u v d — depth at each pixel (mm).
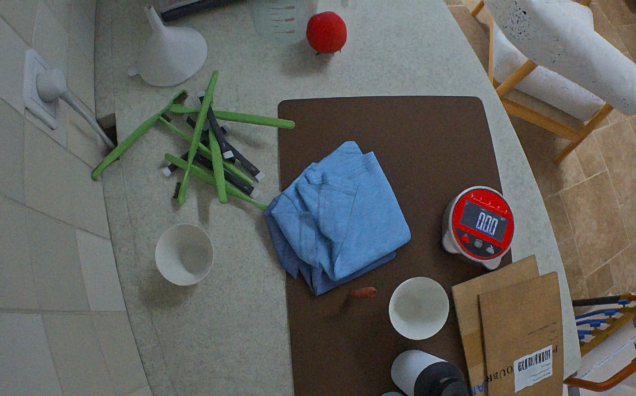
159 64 523
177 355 456
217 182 477
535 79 1151
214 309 473
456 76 566
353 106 543
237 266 488
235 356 458
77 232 396
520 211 513
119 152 490
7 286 235
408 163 523
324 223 472
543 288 472
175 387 444
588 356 864
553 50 871
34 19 353
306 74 559
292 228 473
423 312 466
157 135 531
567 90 1128
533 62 1028
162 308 471
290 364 458
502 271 476
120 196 508
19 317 237
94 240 436
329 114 539
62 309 312
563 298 480
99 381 325
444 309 429
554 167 1499
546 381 438
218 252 492
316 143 528
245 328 468
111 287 444
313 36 516
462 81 564
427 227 501
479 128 540
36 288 280
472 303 464
